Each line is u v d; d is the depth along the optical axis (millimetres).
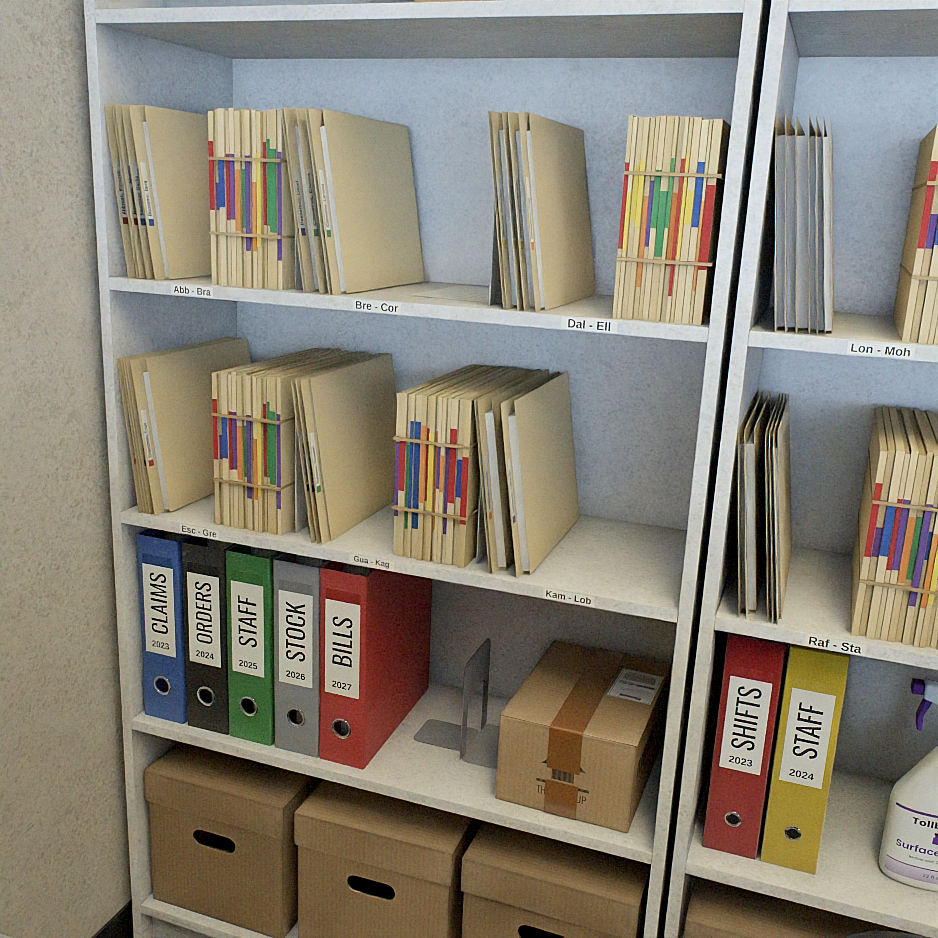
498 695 1765
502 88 1513
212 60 1605
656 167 1160
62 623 1502
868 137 1357
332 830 1556
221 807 1628
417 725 1653
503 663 1746
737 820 1344
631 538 1523
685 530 1572
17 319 1340
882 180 1363
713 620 1246
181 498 1567
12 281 1323
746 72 1087
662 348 1521
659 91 1436
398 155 1516
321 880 1593
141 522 1527
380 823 1556
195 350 1601
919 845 1290
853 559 1417
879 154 1357
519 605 1708
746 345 1154
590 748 1382
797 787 1304
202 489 1618
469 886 1491
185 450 1576
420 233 1613
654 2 1103
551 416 1461
